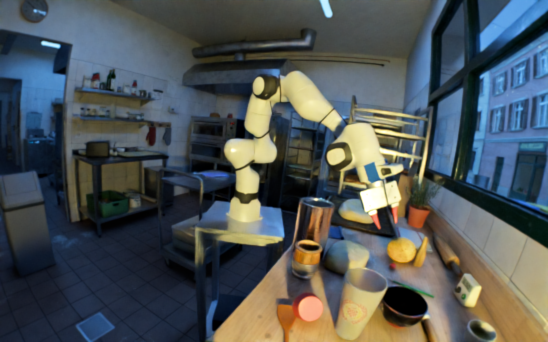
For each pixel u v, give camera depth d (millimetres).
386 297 497
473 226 717
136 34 2506
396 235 1014
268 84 777
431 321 439
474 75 887
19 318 808
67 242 1799
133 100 2785
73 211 2217
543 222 345
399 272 680
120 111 2635
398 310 472
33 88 3333
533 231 376
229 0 2198
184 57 3448
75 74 1929
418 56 2203
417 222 1141
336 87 3587
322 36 2946
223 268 2030
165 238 2392
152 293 1499
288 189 4156
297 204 4124
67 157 2067
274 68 2897
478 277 551
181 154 3933
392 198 605
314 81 3716
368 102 3420
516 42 495
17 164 3955
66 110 1943
